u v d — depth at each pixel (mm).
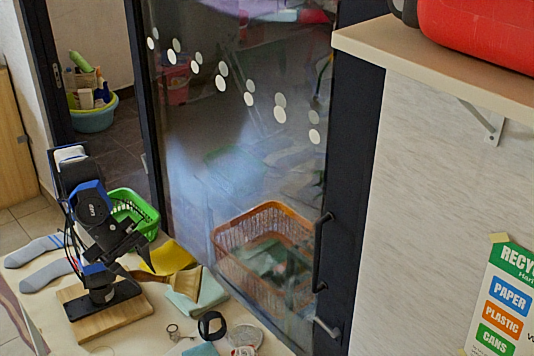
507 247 884
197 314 1500
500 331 958
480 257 938
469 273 970
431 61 564
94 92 3764
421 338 1132
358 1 980
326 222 1292
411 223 1034
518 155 814
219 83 1451
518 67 519
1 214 3086
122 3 3906
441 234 987
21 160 3067
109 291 1484
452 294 1020
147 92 1793
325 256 1346
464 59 570
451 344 1071
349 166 1159
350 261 1276
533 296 879
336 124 1142
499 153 837
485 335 989
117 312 1487
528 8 476
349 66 1054
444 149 913
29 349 2348
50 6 3592
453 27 542
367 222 1129
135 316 1478
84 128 3784
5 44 2710
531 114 485
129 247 1071
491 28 511
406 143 971
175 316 1500
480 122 782
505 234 877
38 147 2953
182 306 1500
